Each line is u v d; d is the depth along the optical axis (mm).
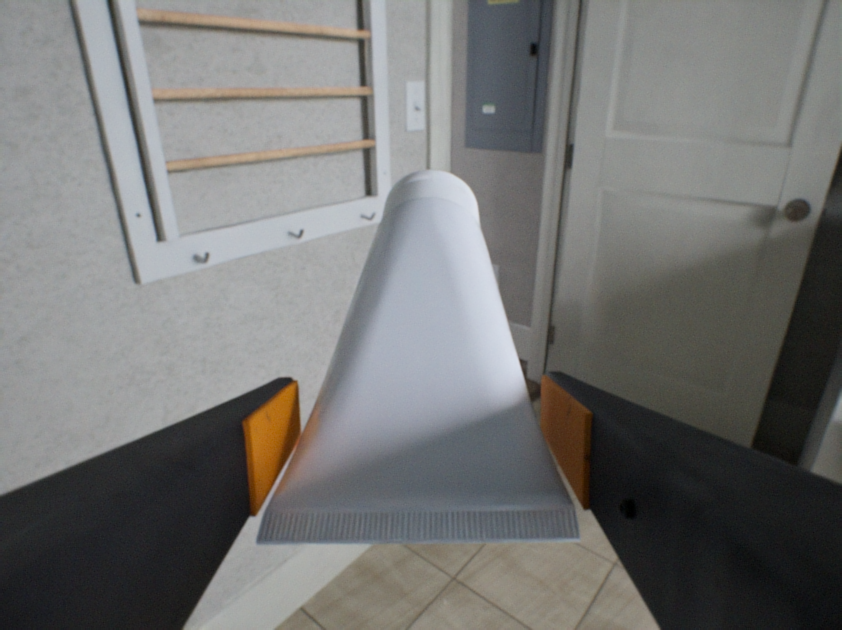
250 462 86
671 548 57
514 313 2630
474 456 95
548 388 110
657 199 1828
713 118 1637
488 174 2469
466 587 1450
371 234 1261
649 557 63
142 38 777
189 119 862
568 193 2069
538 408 2261
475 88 2356
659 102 1720
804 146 1511
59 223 757
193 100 859
